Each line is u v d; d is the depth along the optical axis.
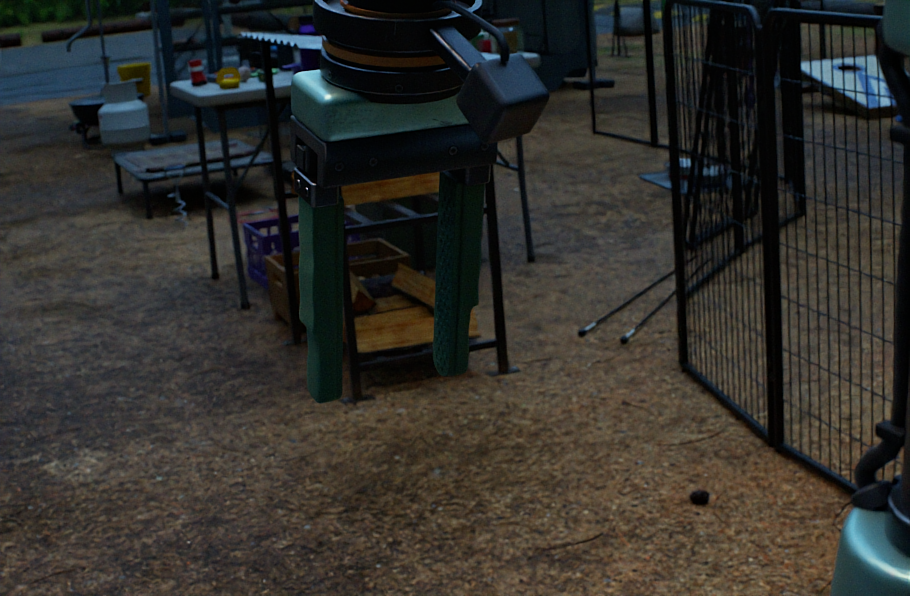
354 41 0.593
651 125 7.738
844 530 0.407
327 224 0.636
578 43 10.370
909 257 0.388
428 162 0.635
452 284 0.681
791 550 2.875
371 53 0.599
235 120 9.637
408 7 0.598
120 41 20.632
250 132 9.589
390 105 0.614
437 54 0.590
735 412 3.638
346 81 0.607
